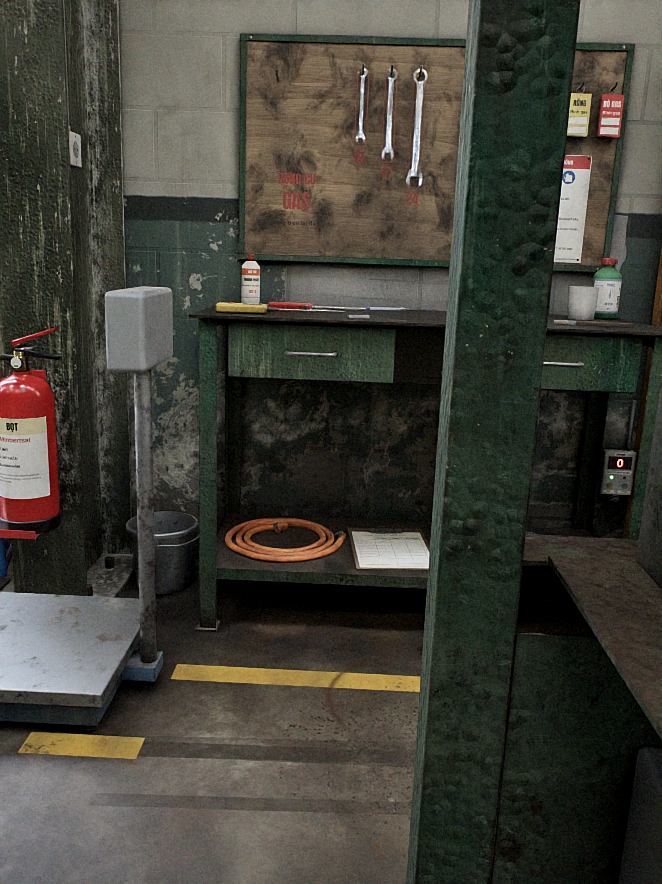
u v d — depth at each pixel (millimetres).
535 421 431
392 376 1904
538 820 491
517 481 439
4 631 1810
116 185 2269
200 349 1904
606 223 2238
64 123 1819
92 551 2437
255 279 2197
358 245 2279
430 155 2212
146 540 1709
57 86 1800
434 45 2142
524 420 430
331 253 2288
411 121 2193
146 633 1761
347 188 2242
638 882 462
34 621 1864
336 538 2286
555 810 489
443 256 2277
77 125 2151
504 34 385
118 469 2476
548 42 385
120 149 2245
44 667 1662
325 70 2170
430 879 505
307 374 1911
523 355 422
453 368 427
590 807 487
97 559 2490
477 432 433
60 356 1845
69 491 2036
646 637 357
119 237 2304
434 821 494
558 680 467
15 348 1847
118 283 2336
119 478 2483
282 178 2242
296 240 2283
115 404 2426
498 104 392
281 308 2112
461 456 437
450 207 2244
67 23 2047
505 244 408
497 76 389
